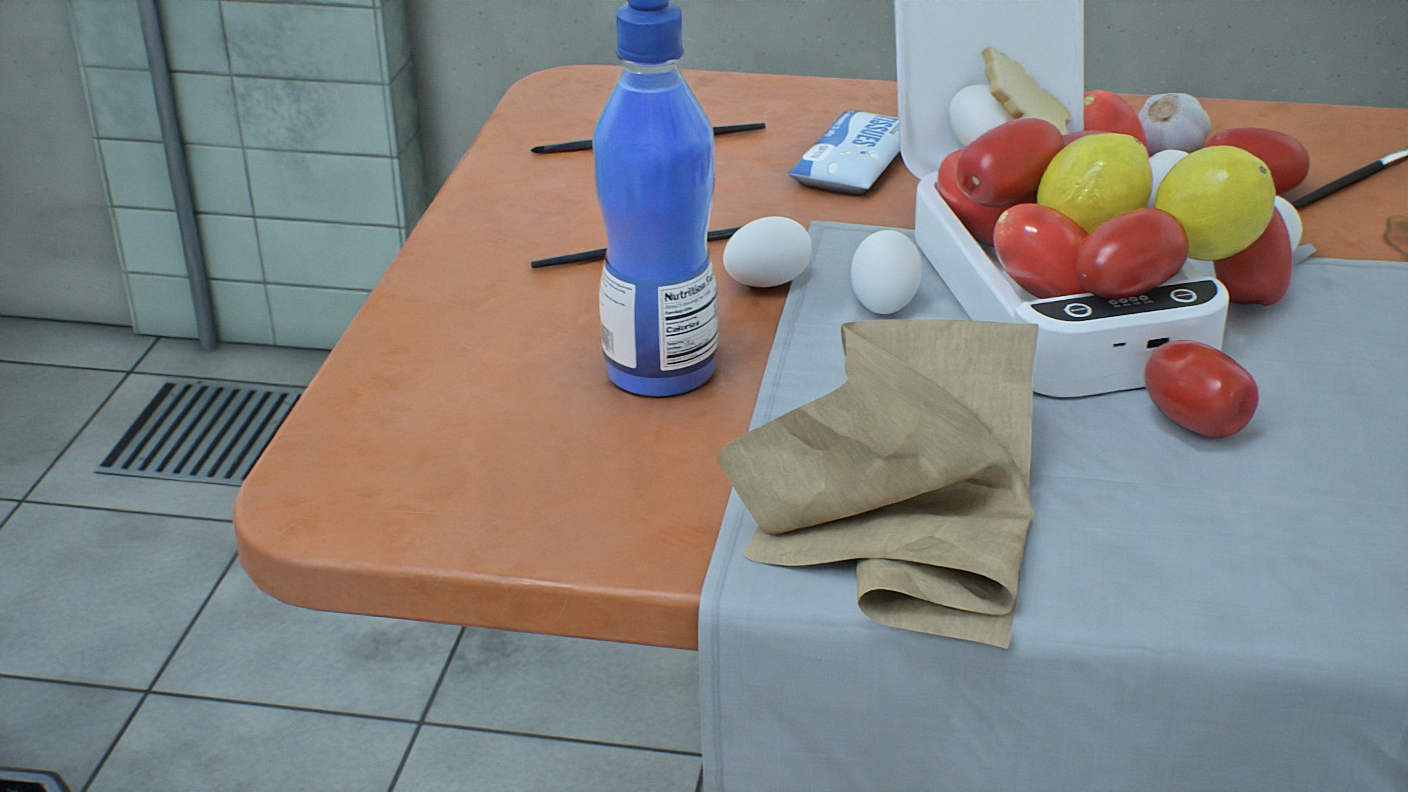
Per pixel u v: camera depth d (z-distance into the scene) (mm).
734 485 930
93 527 2234
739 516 962
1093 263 1021
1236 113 1375
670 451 1014
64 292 2620
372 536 954
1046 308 1040
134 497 2284
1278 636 871
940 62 1199
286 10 2308
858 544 913
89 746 1915
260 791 1855
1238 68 2228
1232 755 893
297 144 2405
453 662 2014
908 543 904
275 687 1985
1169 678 873
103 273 2591
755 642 905
